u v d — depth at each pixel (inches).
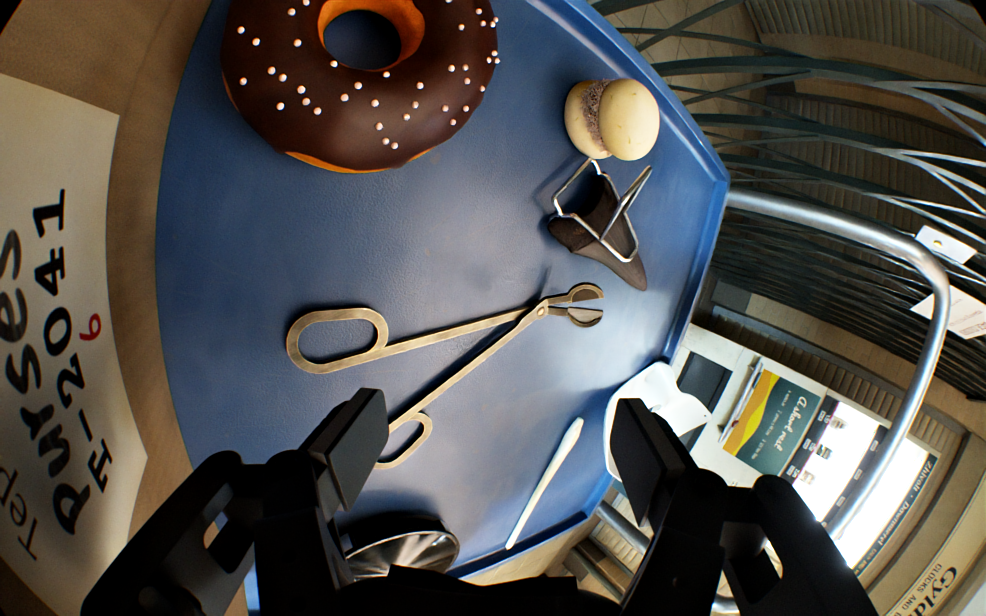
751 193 10.67
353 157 3.44
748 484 49.64
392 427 6.69
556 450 11.41
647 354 12.75
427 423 7.22
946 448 23.19
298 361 5.08
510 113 5.66
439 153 5.28
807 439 41.97
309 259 4.74
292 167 4.05
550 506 13.42
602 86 5.44
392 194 5.12
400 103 3.25
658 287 11.27
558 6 4.79
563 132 6.50
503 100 5.47
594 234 6.88
